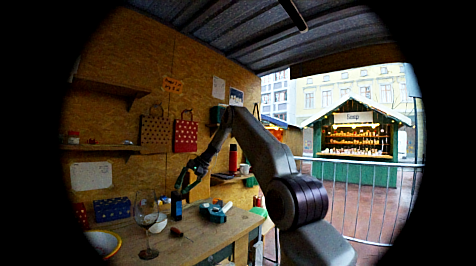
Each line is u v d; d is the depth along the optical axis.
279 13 1.051
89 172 0.729
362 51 1.294
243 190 1.713
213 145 0.622
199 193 1.052
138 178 0.928
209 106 1.351
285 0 0.847
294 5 0.911
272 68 1.838
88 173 0.725
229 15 1.080
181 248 0.550
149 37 0.953
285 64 1.734
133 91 0.780
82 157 0.706
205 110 1.319
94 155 0.751
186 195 1.014
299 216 0.201
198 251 0.541
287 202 0.211
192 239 0.614
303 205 0.205
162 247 0.543
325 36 1.282
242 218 0.825
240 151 1.670
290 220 0.206
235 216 0.846
